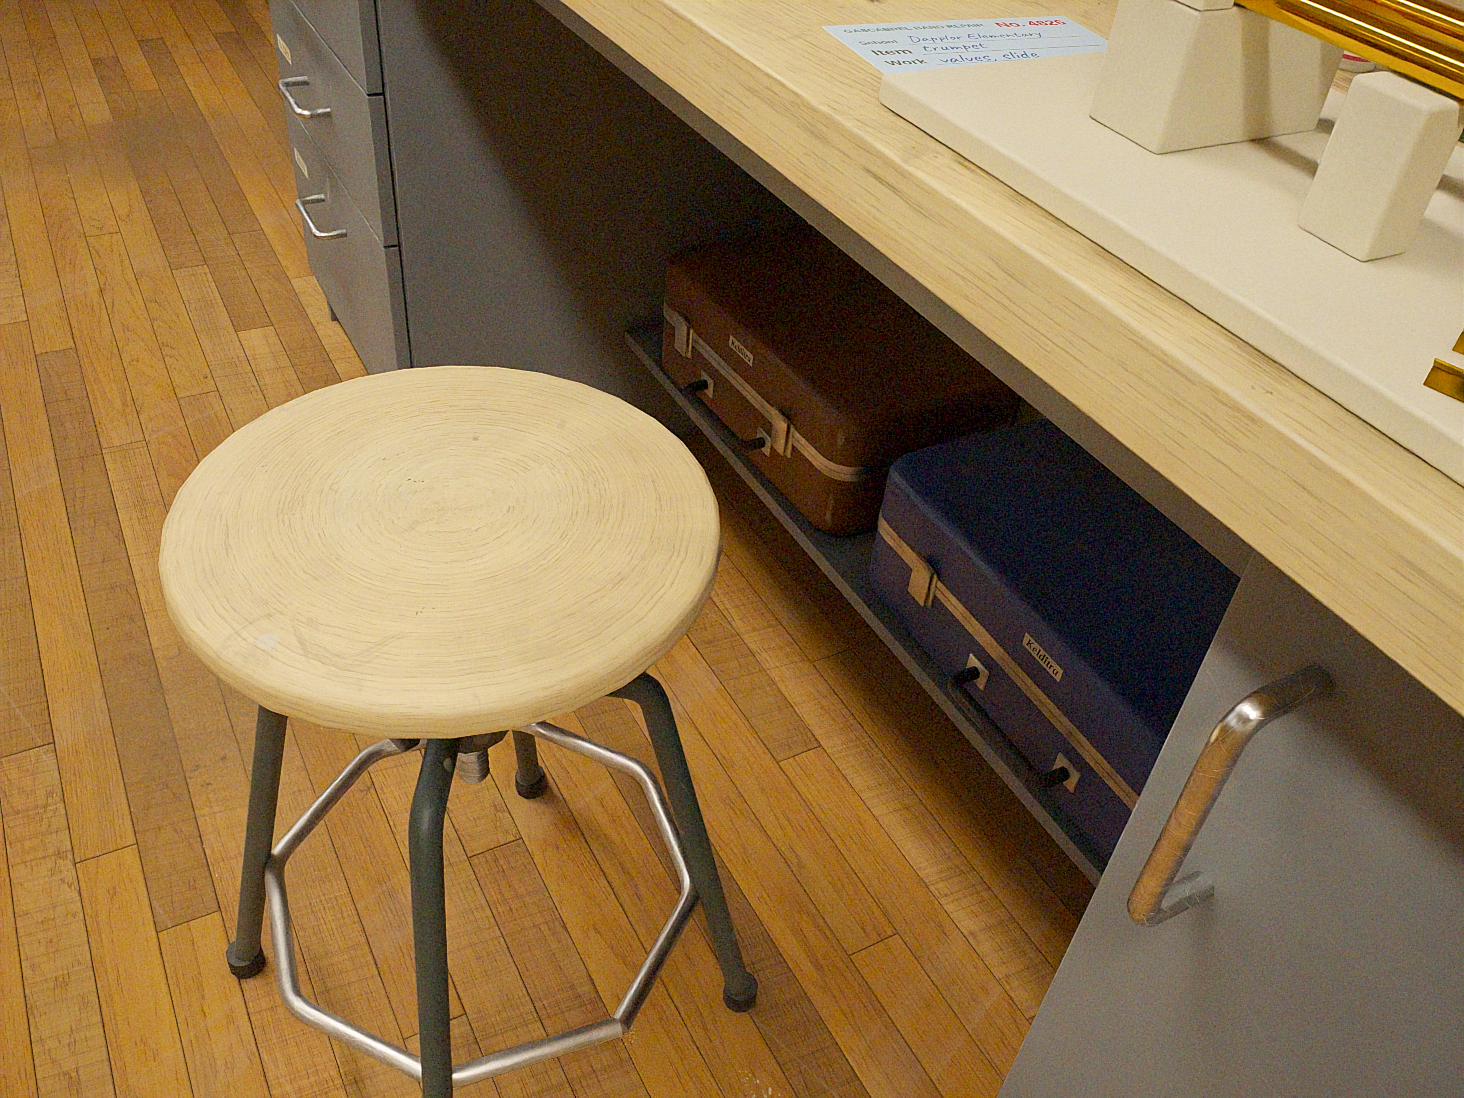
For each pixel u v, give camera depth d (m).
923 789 1.334
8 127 2.447
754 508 1.688
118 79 2.680
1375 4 0.425
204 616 0.669
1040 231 0.424
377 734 0.640
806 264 1.474
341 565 0.709
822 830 1.281
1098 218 0.414
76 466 1.638
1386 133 0.378
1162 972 0.497
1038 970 1.174
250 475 0.764
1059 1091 0.590
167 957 1.109
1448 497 0.320
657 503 0.776
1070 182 0.428
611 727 1.366
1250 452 0.352
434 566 0.716
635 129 1.460
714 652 1.468
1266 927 0.437
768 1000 1.128
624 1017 0.921
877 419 1.238
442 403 0.840
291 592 0.687
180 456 1.673
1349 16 0.392
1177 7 0.428
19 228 2.129
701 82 0.581
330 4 1.334
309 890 1.176
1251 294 0.373
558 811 1.272
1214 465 0.365
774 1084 1.067
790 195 0.651
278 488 0.756
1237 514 0.362
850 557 1.311
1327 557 0.337
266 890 0.983
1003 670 1.089
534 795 1.278
